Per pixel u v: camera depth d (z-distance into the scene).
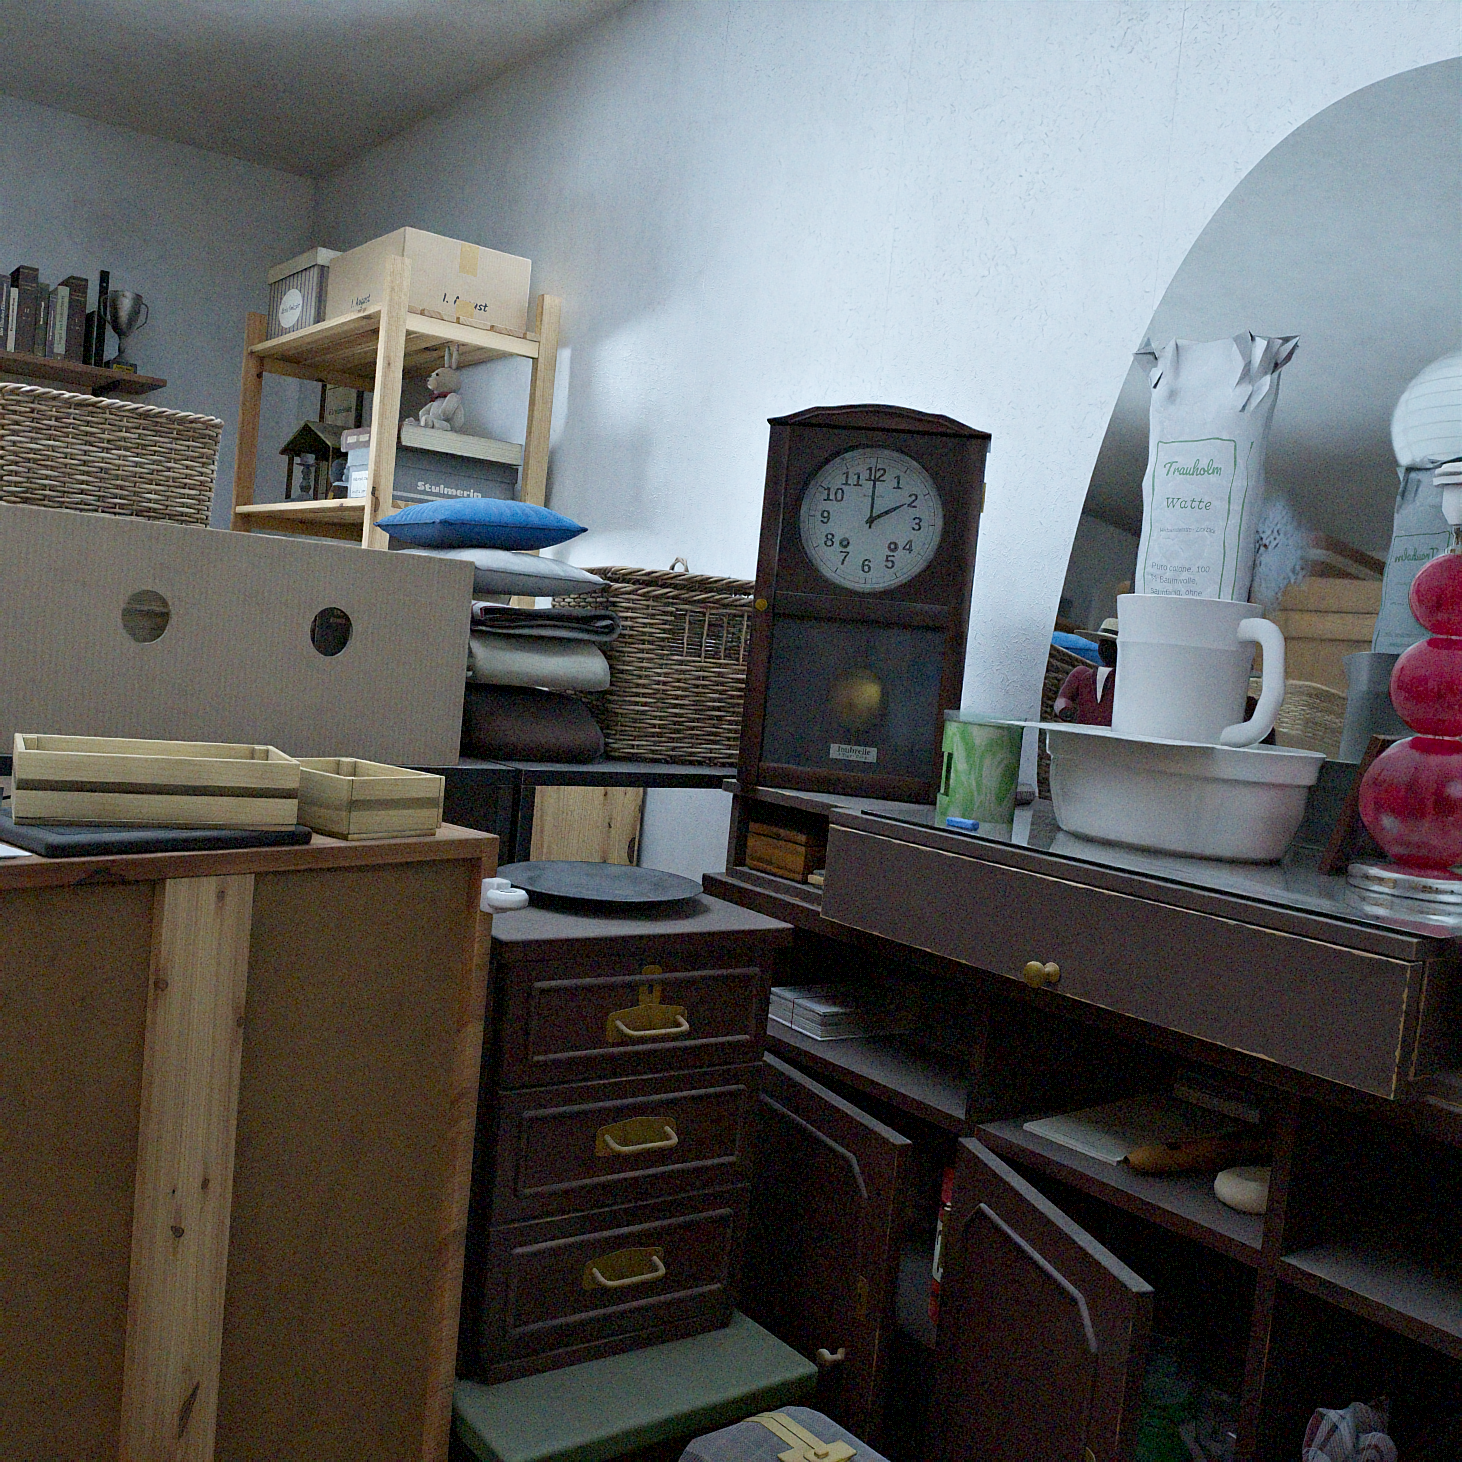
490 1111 1.288
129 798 0.991
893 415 1.666
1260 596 1.672
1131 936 1.230
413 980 1.180
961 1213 1.434
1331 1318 1.254
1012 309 2.083
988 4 2.144
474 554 1.736
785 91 2.534
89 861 0.938
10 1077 0.929
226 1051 1.034
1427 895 1.211
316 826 1.127
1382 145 1.610
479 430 3.441
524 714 1.757
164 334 4.192
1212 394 1.436
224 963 1.025
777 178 2.543
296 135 4.000
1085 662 1.868
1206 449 1.425
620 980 1.322
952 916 1.400
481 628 1.679
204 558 1.416
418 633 1.564
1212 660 1.405
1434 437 1.526
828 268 2.420
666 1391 1.317
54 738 1.069
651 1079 1.362
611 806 2.737
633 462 2.886
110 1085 0.983
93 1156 0.979
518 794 1.661
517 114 3.352
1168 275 1.866
